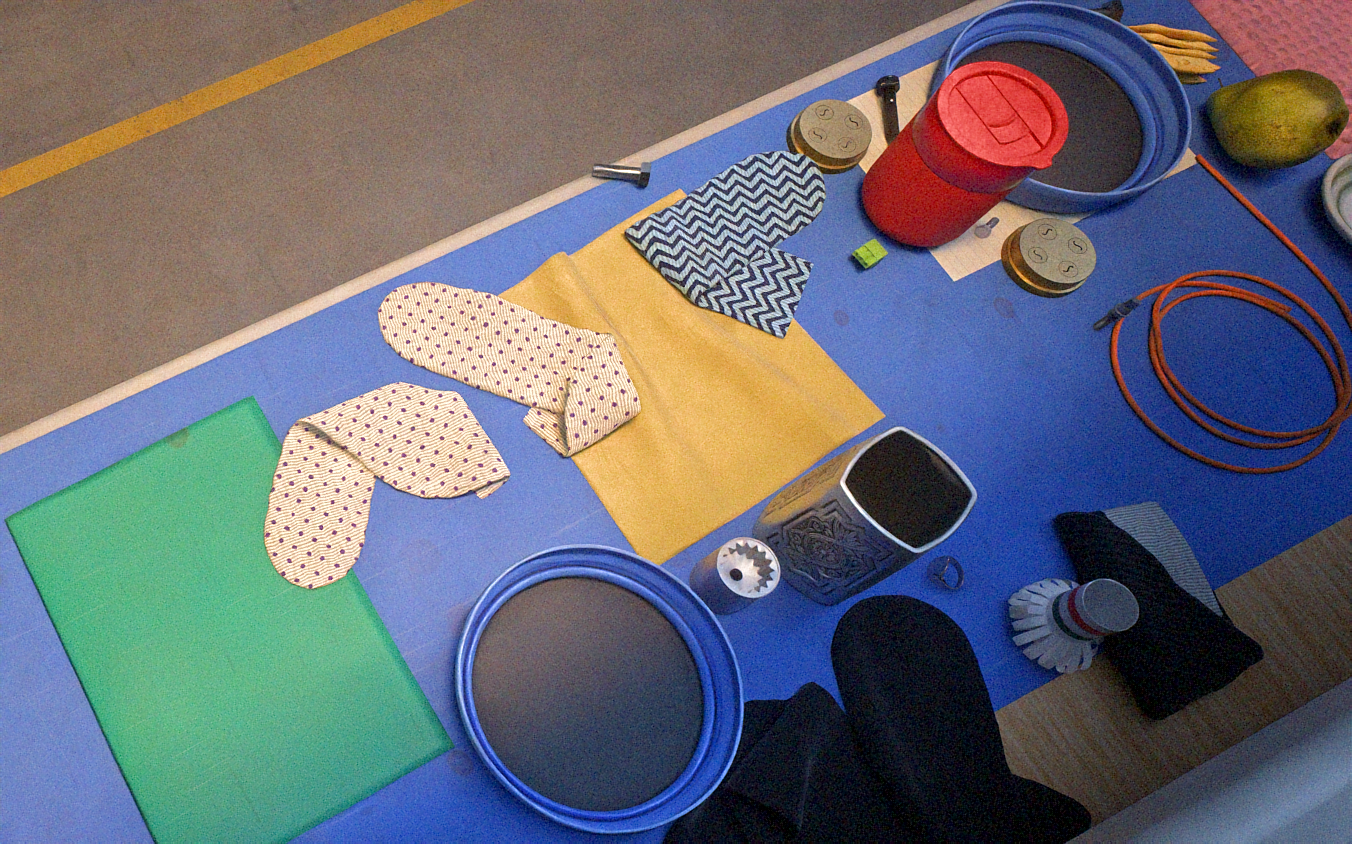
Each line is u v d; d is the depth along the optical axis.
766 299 0.828
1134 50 0.875
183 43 2.066
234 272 1.893
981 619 0.745
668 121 1.980
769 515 0.747
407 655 0.745
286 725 0.727
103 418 0.811
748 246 0.841
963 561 0.759
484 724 0.726
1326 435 0.784
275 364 0.823
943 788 0.701
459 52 2.044
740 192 0.862
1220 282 0.828
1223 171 0.862
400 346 0.822
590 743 0.718
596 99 2.000
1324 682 0.724
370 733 0.724
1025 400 0.799
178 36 2.072
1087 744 0.714
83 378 1.830
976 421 0.794
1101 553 0.733
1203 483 0.774
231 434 0.800
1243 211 0.849
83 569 0.765
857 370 0.810
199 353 0.830
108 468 0.793
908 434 0.676
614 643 0.740
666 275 0.831
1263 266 0.832
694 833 0.696
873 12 2.054
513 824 0.706
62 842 0.709
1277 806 0.152
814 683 0.721
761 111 0.894
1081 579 0.749
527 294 0.837
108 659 0.743
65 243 1.921
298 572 0.759
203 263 1.901
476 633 0.737
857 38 2.034
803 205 0.856
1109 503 0.771
